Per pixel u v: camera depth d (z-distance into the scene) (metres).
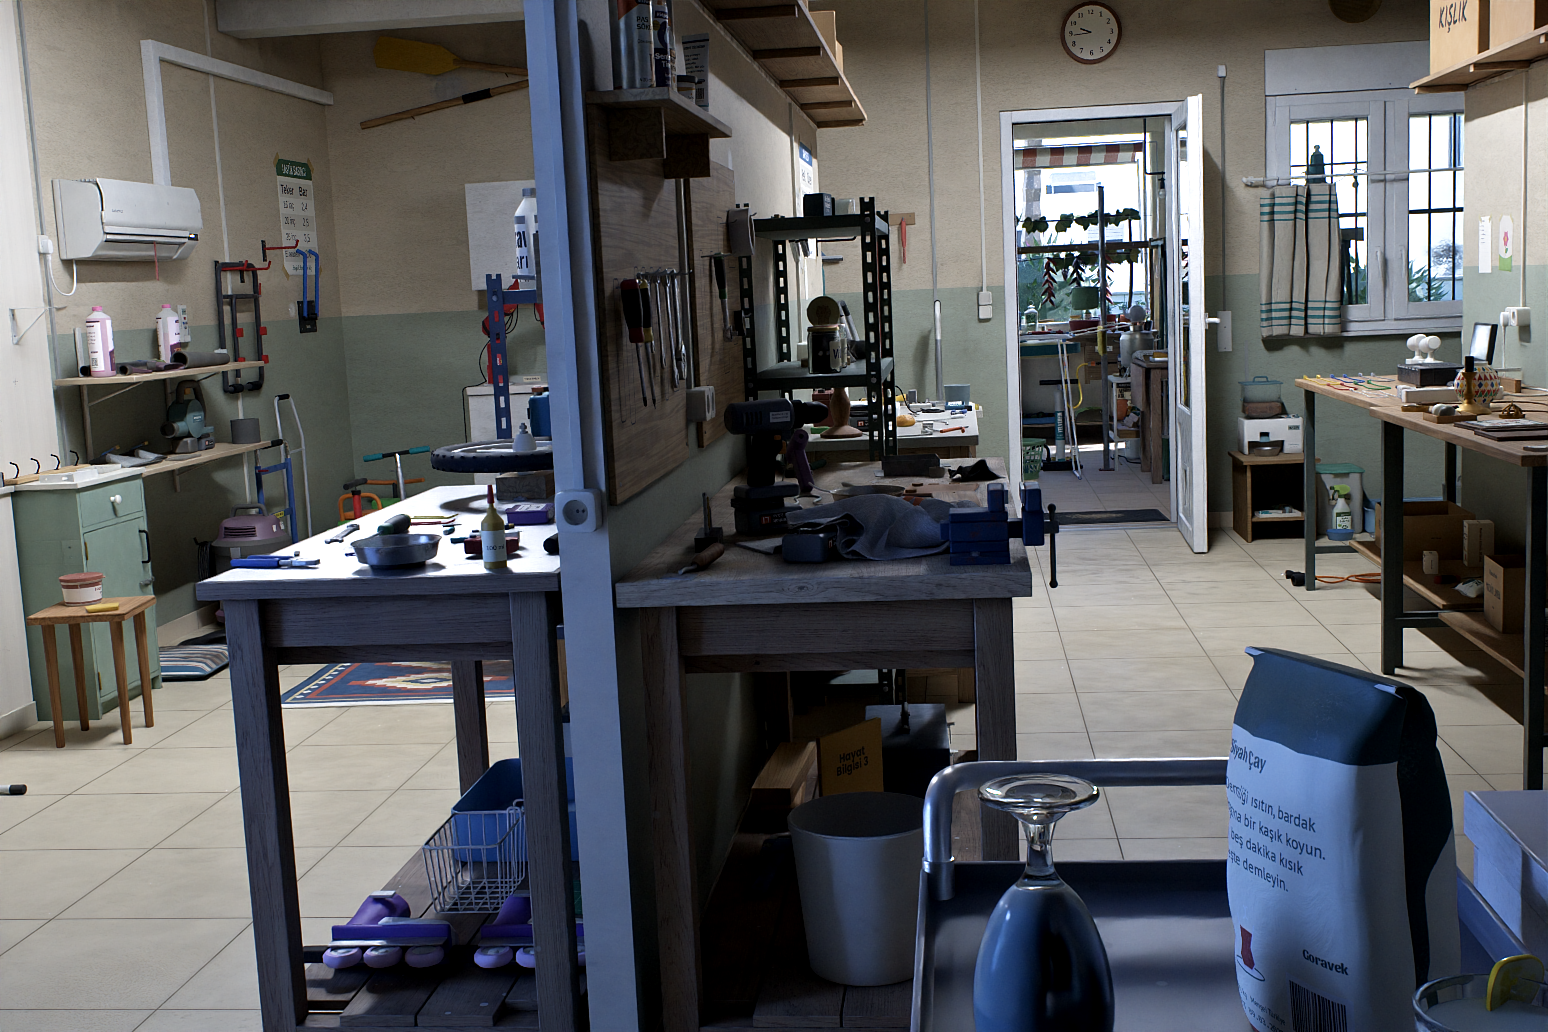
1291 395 8.616
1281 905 1.012
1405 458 8.599
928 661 2.745
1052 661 5.904
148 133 6.970
